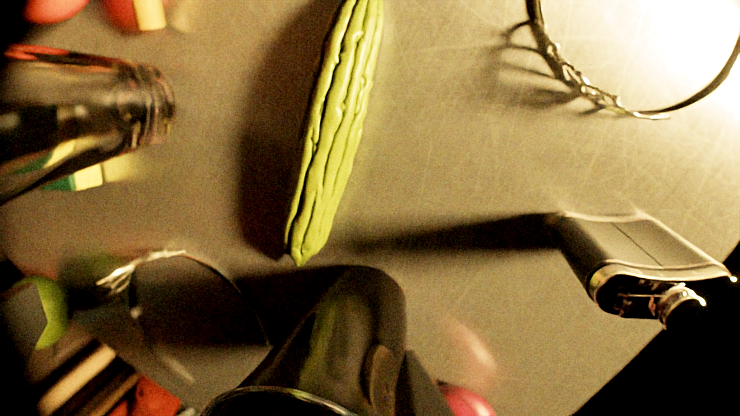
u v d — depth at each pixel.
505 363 0.266
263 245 0.271
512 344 0.260
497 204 0.233
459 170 0.231
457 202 0.237
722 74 0.188
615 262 0.153
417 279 0.258
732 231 0.211
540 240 0.235
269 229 0.266
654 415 1.266
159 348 0.324
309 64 0.228
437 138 0.228
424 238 0.248
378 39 0.198
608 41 0.196
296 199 0.218
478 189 0.233
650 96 0.200
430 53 0.215
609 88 0.203
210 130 0.252
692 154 0.204
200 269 0.288
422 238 0.248
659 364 1.203
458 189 0.235
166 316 0.310
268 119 0.243
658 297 0.140
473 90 0.216
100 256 0.305
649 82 0.198
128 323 0.323
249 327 0.296
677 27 0.186
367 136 0.235
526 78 0.210
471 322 0.261
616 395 1.266
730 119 0.194
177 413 1.506
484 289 0.252
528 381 0.267
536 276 0.243
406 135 0.231
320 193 0.213
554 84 0.208
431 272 0.255
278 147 0.247
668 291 0.139
